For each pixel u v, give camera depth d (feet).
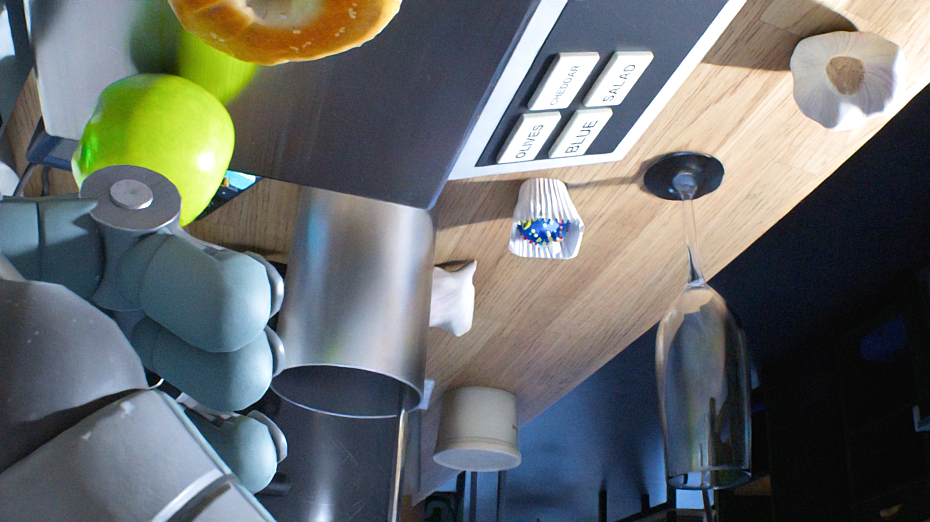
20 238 0.336
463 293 2.143
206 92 1.027
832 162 1.680
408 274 1.730
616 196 1.868
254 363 0.418
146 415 0.211
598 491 16.980
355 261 1.686
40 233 0.344
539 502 18.172
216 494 0.210
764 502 10.531
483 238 2.073
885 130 5.886
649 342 9.768
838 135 1.595
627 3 1.082
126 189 0.380
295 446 1.929
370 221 1.739
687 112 1.584
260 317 0.379
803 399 9.291
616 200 1.883
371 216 1.746
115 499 0.186
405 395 1.728
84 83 1.091
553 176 1.816
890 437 8.240
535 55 1.141
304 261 1.724
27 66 1.108
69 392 0.199
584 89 1.265
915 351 7.369
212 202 1.871
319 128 1.173
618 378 10.879
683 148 1.689
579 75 1.201
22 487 0.179
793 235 7.403
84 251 0.356
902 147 6.047
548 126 1.317
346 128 1.170
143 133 0.936
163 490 0.196
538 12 1.049
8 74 1.032
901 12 1.261
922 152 6.068
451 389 3.070
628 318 2.438
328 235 1.727
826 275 8.054
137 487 0.192
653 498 17.554
